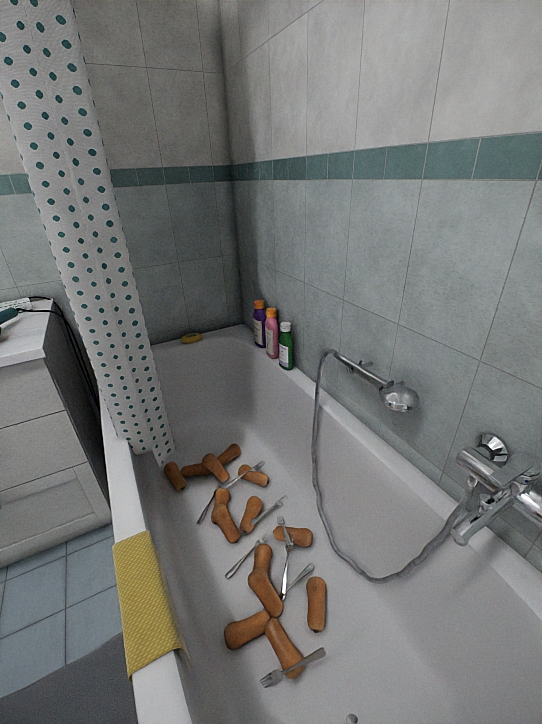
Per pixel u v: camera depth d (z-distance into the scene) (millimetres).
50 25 503
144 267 1340
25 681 882
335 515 1101
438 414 718
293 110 884
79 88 558
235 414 1623
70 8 515
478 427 638
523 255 492
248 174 1212
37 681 875
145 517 755
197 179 1291
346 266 863
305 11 746
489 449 602
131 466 867
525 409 548
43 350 860
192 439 1529
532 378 526
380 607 907
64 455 1031
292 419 1271
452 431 696
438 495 750
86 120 581
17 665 914
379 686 766
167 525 1087
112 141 1113
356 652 828
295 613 913
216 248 1447
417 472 811
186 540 1105
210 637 857
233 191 1369
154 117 1139
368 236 766
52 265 1186
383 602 912
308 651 835
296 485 1281
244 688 772
